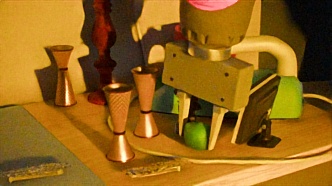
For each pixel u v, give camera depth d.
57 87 1.098
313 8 1.710
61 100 1.095
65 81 1.090
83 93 1.178
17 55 1.083
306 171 1.102
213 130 0.857
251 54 1.385
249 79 0.814
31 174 0.781
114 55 1.191
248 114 0.857
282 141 0.926
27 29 1.079
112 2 1.155
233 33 0.780
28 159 0.844
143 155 0.881
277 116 0.999
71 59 1.143
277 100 0.992
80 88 1.171
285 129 0.975
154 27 1.222
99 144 0.923
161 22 1.228
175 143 0.923
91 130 0.981
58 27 1.110
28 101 1.120
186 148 0.904
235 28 0.777
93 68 1.174
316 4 1.712
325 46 1.783
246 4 0.765
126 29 1.188
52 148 0.881
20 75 1.097
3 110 1.047
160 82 1.093
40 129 0.956
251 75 0.815
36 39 1.093
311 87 1.530
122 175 0.817
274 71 1.040
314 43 1.754
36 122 0.987
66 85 1.092
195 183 0.791
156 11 1.214
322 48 1.778
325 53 1.791
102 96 1.111
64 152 0.866
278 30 1.662
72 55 1.141
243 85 0.806
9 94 1.096
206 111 1.013
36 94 1.125
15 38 1.072
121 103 0.833
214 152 0.888
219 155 0.877
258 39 0.999
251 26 1.361
